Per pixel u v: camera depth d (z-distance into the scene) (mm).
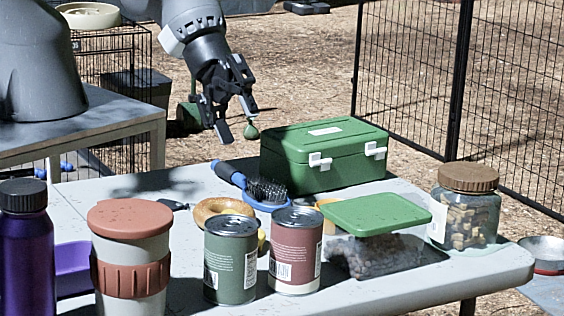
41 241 1340
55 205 1846
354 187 1987
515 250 1754
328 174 1947
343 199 1815
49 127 2239
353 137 1974
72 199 1875
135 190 1927
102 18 3477
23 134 2191
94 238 1420
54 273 1380
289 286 1560
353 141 1958
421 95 5236
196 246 1715
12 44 2240
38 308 1368
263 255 1694
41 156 2171
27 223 1330
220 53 1734
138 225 1400
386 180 2029
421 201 1937
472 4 4057
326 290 1590
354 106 4803
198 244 1722
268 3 6751
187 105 4568
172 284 1586
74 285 1529
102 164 4045
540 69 5798
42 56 2255
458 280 1649
